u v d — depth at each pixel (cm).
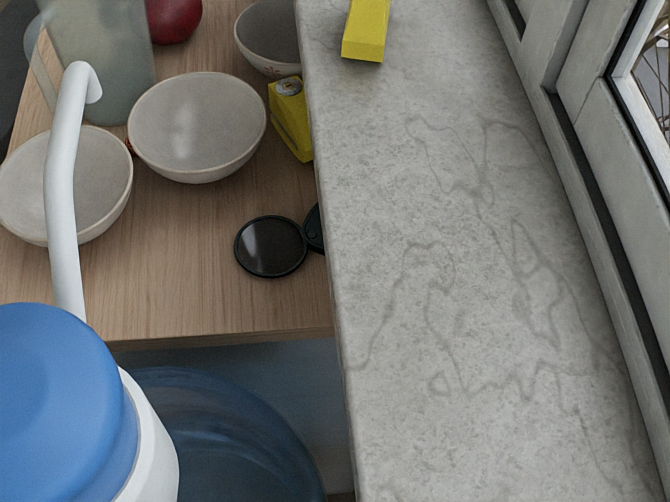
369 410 35.1
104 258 57.0
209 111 64.0
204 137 64.0
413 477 33.2
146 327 53.5
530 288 39.8
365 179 43.9
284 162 63.9
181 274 56.5
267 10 70.0
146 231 58.8
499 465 33.6
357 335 37.6
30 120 65.9
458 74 50.2
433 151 45.6
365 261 40.4
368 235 41.5
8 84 145.6
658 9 41.1
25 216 56.1
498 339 37.8
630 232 37.7
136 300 54.9
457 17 54.3
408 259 40.6
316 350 61.0
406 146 45.8
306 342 59.2
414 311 38.6
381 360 36.8
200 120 64.1
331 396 72.6
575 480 33.2
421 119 47.3
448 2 55.5
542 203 43.5
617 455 34.0
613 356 37.4
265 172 63.1
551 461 33.8
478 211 42.9
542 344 37.7
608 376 36.6
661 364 35.8
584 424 35.0
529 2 49.2
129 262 56.9
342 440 89.0
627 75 46.6
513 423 35.0
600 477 33.3
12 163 55.9
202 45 73.1
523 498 32.6
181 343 54.4
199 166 62.3
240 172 63.0
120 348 54.1
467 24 53.9
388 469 33.4
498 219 42.6
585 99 42.2
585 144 42.7
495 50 52.2
